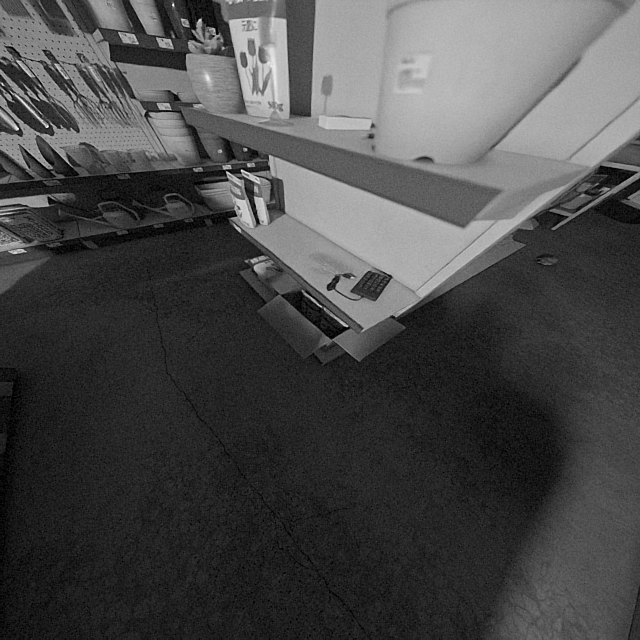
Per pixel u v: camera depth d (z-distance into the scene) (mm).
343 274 593
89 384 785
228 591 479
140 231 1475
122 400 752
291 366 875
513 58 130
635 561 541
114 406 737
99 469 617
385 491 613
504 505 604
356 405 778
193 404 753
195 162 1371
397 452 681
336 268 623
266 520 560
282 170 706
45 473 605
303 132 301
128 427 694
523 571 520
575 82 209
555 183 203
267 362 882
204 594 474
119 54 1008
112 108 1134
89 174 1160
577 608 485
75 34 912
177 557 510
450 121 166
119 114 1109
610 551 551
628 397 850
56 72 964
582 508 607
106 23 832
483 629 460
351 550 531
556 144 240
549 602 489
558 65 138
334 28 340
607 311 1208
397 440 705
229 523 553
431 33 132
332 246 711
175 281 1212
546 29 118
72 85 941
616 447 722
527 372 908
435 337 1017
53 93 1005
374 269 629
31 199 1266
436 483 631
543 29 118
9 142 1057
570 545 555
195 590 478
